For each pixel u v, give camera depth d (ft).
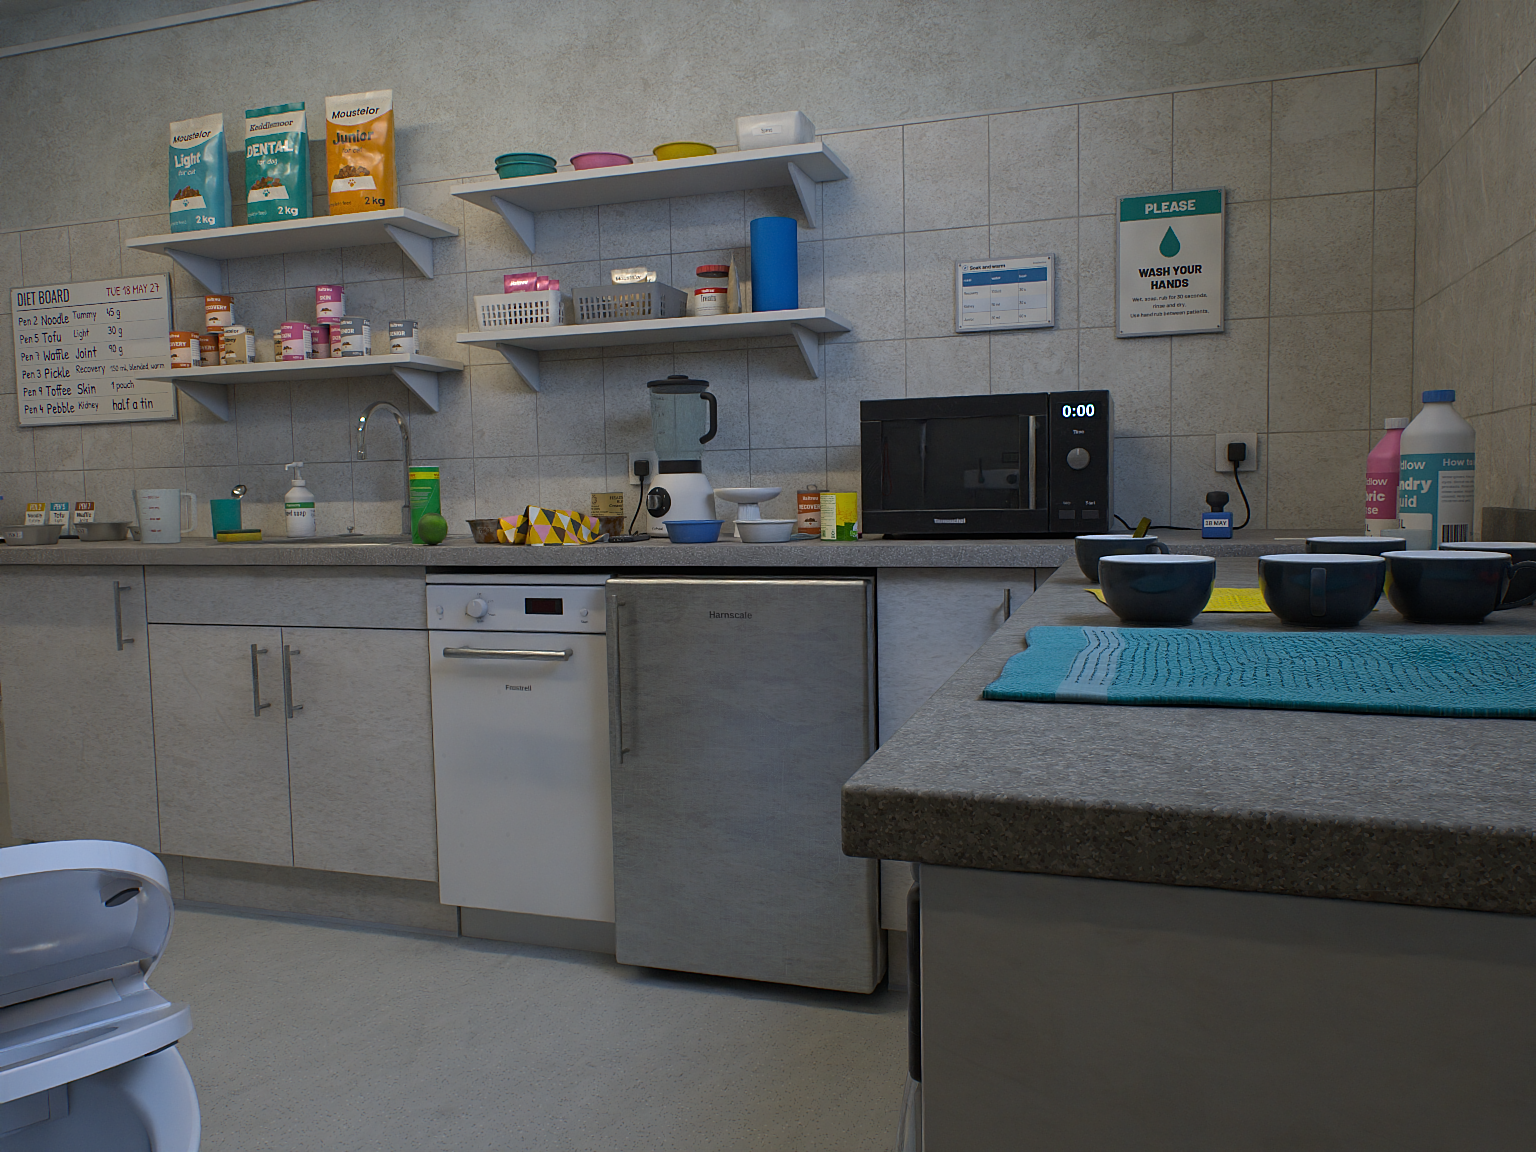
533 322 9.203
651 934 7.742
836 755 7.234
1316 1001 1.523
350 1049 6.991
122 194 11.349
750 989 7.714
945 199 8.838
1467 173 6.587
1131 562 3.401
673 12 9.416
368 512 10.718
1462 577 3.273
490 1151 5.878
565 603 7.919
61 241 11.635
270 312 10.895
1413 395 7.896
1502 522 5.665
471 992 7.755
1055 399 7.327
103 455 11.674
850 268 9.111
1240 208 8.192
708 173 8.811
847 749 7.208
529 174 9.291
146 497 9.625
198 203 10.353
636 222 9.654
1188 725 2.049
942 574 7.133
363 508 10.732
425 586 8.327
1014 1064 1.658
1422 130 7.670
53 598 9.470
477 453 10.304
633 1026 7.216
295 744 8.803
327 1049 6.997
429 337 10.369
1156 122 8.324
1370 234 7.948
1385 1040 1.500
